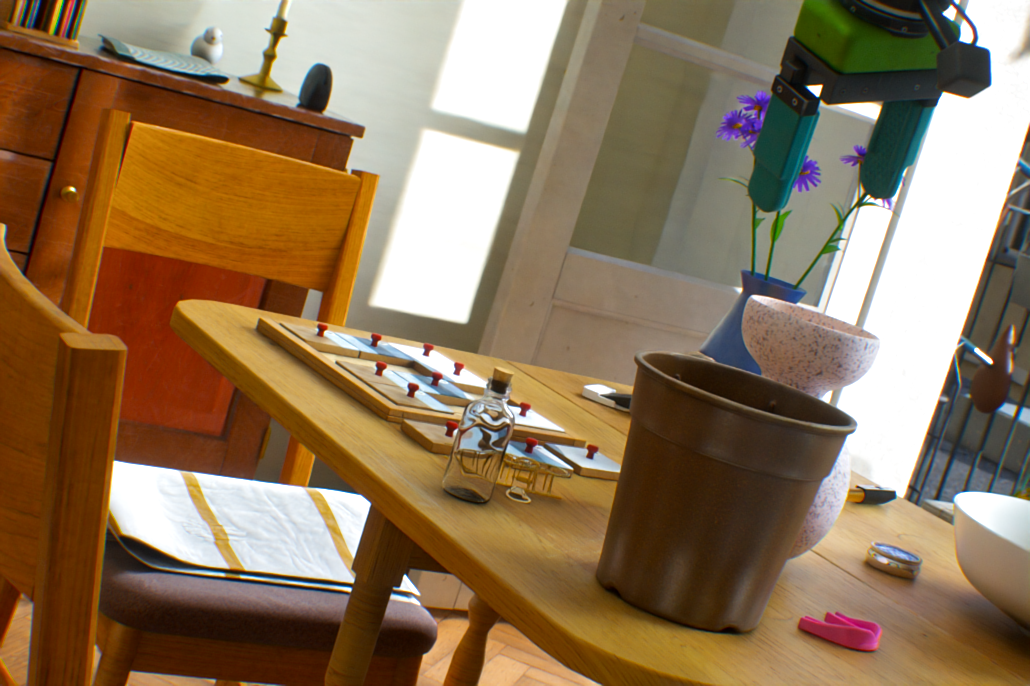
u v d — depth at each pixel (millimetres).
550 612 1202
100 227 2146
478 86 3985
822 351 1444
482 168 4046
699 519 1246
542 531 1399
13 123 3083
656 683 1147
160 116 3206
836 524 1753
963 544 1520
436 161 3988
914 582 1608
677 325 3682
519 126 4060
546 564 1312
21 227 3141
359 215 2329
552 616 1195
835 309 3883
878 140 1175
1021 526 1666
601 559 1310
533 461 1463
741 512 1243
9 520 1031
